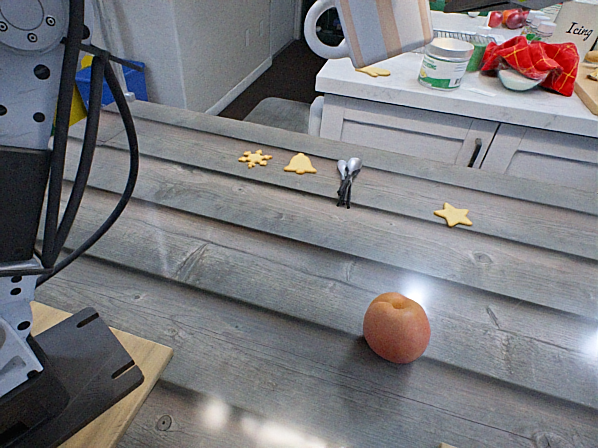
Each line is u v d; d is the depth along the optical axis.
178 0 2.010
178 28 2.066
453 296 0.528
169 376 0.417
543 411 0.412
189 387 0.409
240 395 0.405
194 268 0.539
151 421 0.380
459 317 0.501
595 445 0.389
